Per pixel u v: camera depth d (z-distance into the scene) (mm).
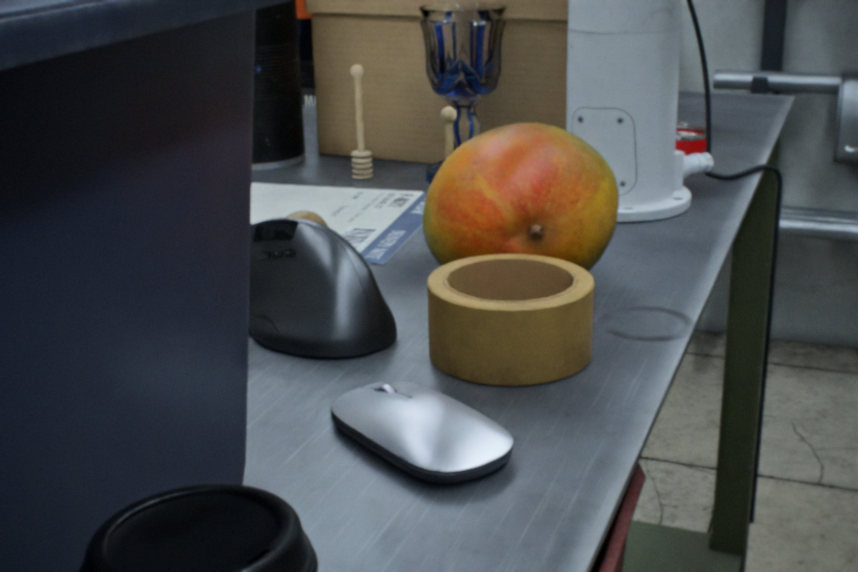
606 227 749
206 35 438
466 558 482
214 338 485
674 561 1626
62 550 396
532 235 723
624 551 1559
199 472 490
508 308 630
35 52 310
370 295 691
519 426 598
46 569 388
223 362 497
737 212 970
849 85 2606
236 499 327
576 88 951
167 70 415
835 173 2824
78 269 380
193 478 486
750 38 2795
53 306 369
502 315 631
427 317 751
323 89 1186
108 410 412
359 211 996
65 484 392
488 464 541
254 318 723
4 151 334
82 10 329
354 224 958
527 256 716
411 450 545
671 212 956
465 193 727
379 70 1151
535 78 1082
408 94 1146
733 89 2750
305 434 594
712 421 2569
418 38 1121
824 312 2947
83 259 382
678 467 2372
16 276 348
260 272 730
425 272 838
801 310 2968
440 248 746
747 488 1599
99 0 340
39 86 345
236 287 498
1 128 331
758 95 1488
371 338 689
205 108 447
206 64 442
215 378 491
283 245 716
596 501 524
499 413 613
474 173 729
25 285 353
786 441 2469
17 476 364
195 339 468
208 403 489
